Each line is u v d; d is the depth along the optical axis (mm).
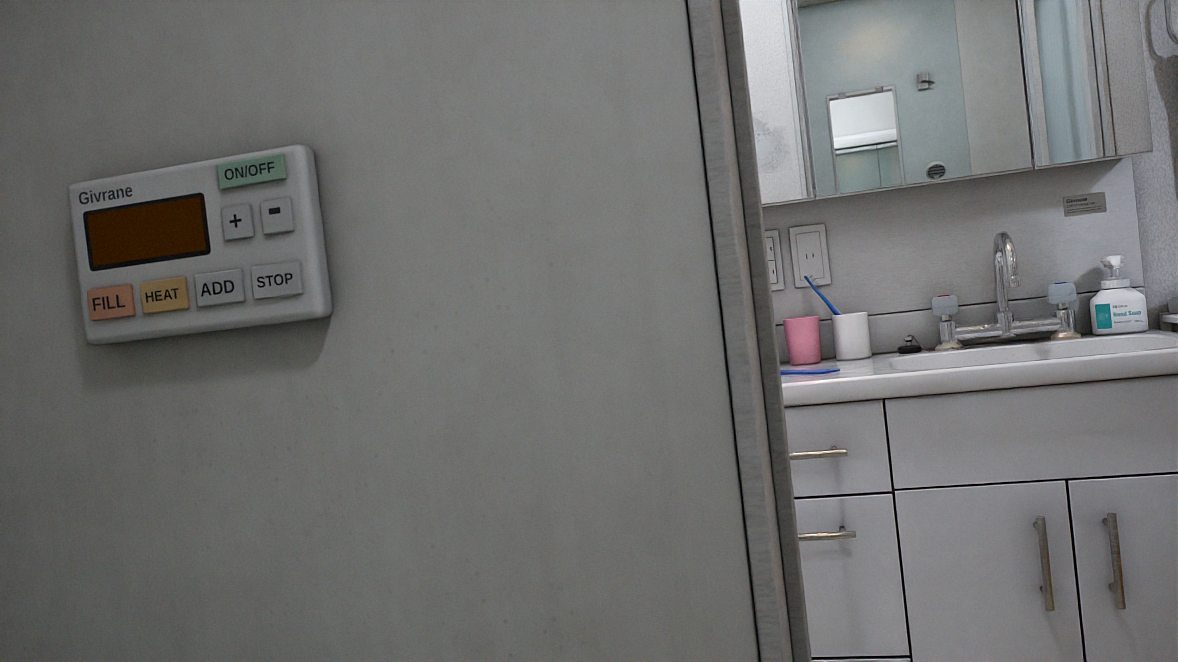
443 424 637
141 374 694
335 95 644
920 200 1841
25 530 727
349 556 660
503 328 623
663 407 600
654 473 603
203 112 670
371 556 655
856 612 1489
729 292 582
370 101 638
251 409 673
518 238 618
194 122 672
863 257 1872
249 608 681
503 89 615
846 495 1492
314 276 634
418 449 643
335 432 657
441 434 638
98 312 673
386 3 632
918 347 1800
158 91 678
